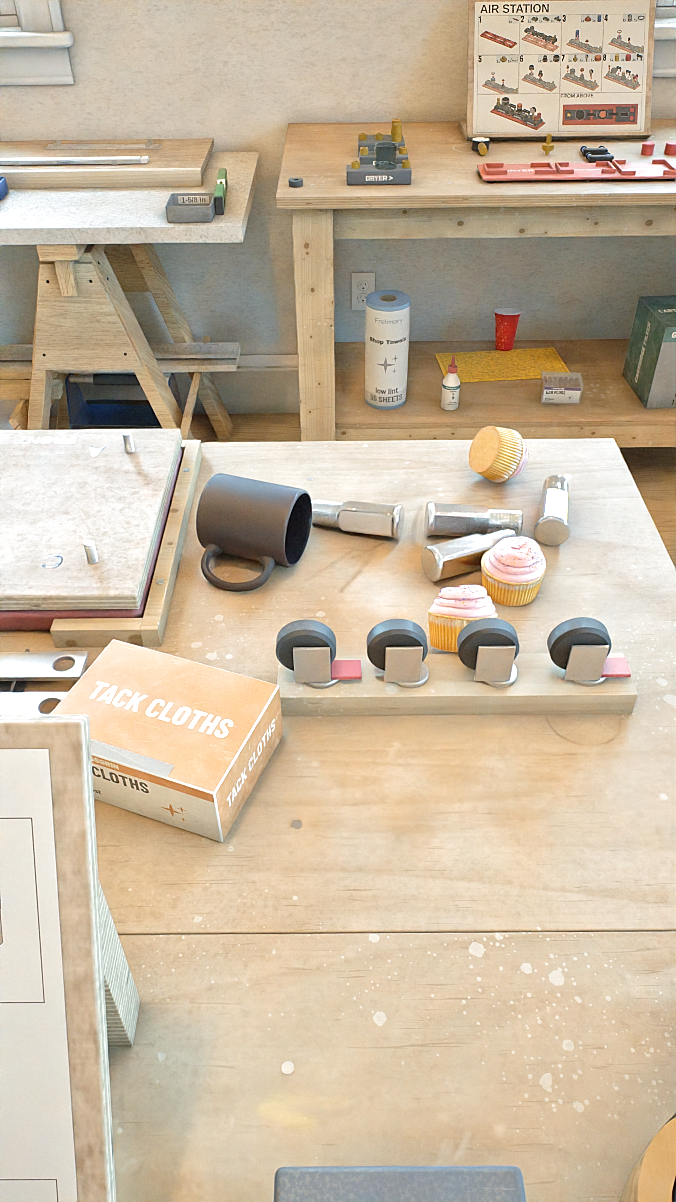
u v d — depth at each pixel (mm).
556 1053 531
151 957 580
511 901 608
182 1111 509
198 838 649
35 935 383
